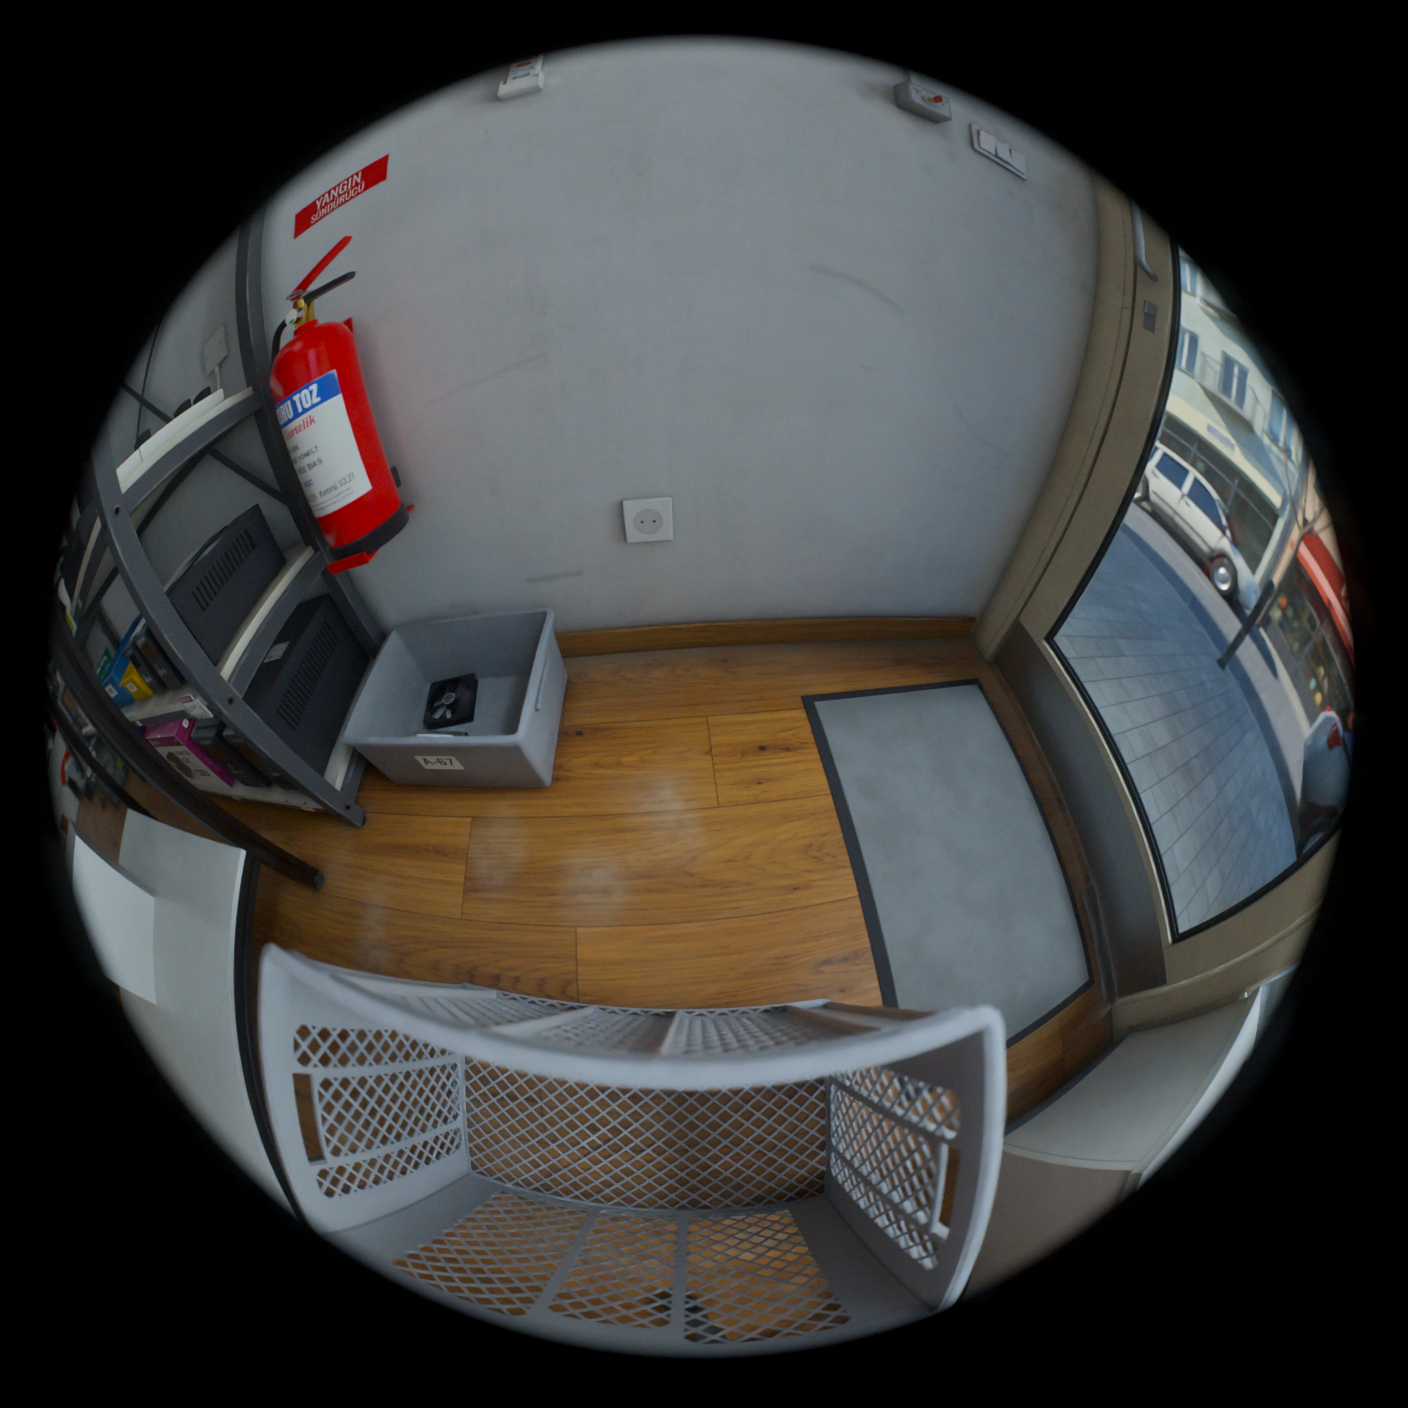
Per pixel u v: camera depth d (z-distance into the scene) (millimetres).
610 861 630
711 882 612
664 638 890
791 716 812
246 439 308
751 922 572
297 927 459
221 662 315
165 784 190
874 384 489
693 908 586
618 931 559
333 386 268
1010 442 540
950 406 504
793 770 738
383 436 446
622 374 468
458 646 779
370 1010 161
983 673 896
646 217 269
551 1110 363
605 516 658
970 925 531
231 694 315
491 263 282
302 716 527
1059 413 462
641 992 501
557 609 807
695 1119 369
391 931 509
